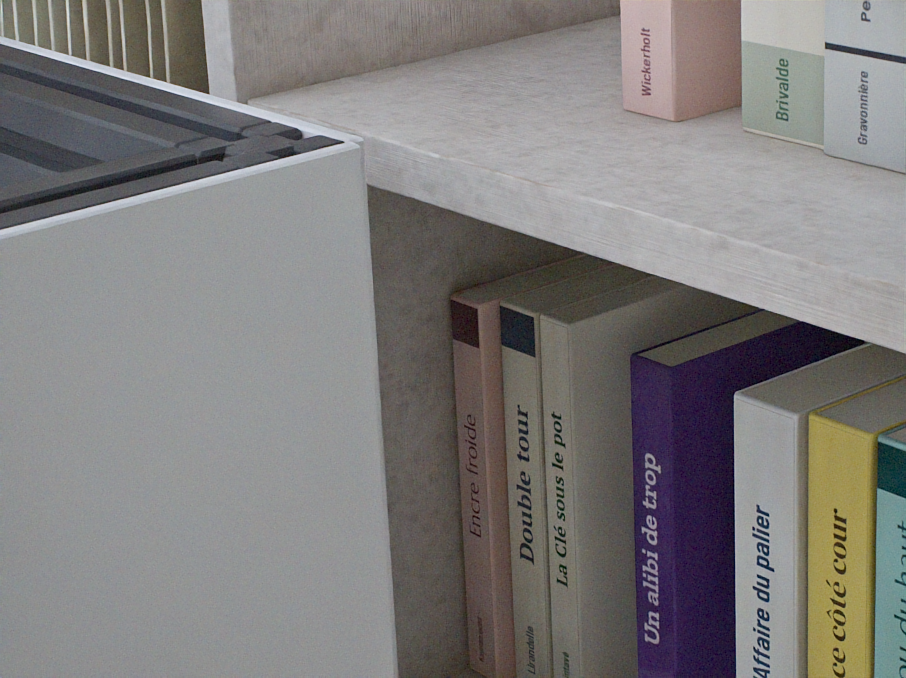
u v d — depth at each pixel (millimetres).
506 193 762
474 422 970
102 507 683
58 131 782
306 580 742
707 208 711
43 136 791
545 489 961
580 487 945
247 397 709
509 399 962
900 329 637
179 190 675
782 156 762
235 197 688
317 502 737
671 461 880
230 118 753
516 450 968
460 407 976
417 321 958
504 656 1006
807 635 851
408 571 989
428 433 977
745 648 871
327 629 753
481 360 956
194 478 703
